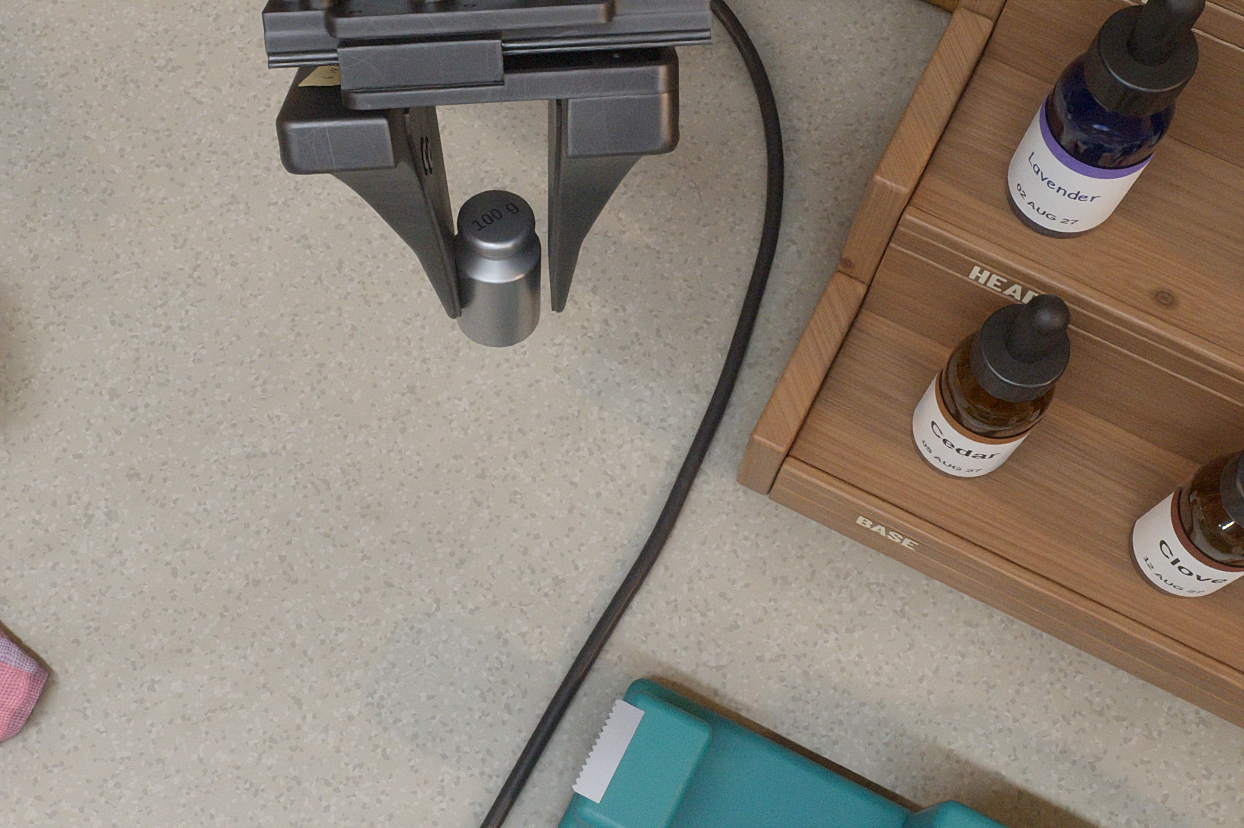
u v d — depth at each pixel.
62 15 0.588
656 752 0.456
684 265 0.562
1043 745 0.514
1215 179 0.474
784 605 0.526
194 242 0.562
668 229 0.566
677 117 0.302
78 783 0.505
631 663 0.519
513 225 0.394
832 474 0.509
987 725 0.515
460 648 0.520
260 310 0.554
